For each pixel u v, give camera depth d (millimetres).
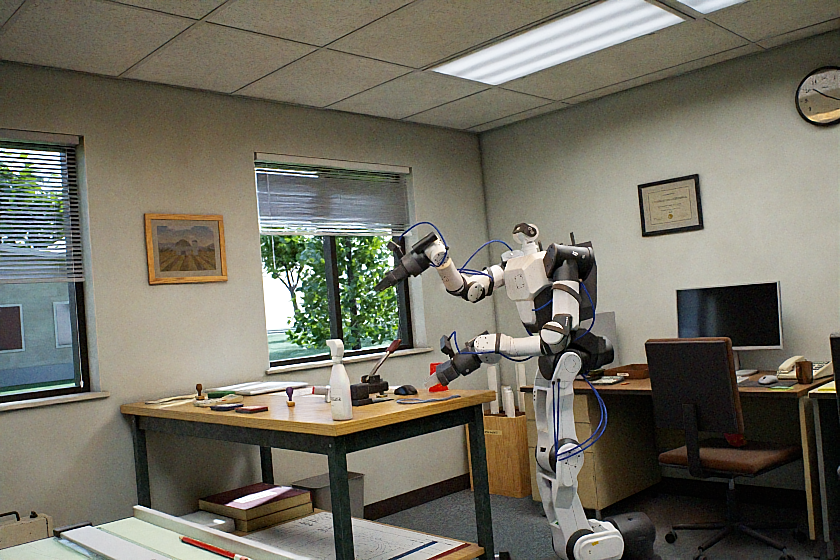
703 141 4212
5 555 1006
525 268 2740
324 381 4257
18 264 3197
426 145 5000
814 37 3768
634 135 4517
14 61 3205
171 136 3721
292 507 3407
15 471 3096
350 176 4567
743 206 4066
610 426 4060
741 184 4069
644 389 3673
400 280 2704
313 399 3007
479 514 2790
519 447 4667
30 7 2693
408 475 4645
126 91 3574
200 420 2871
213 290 3816
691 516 3962
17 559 984
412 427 2576
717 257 4181
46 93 3310
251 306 3964
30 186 3259
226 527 3242
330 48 3413
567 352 2795
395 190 4813
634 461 4205
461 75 3959
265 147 4107
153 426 3258
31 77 3269
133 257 3535
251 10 2912
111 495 3368
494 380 5035
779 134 3914
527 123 5082
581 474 3966
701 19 3402
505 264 2998
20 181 3229
